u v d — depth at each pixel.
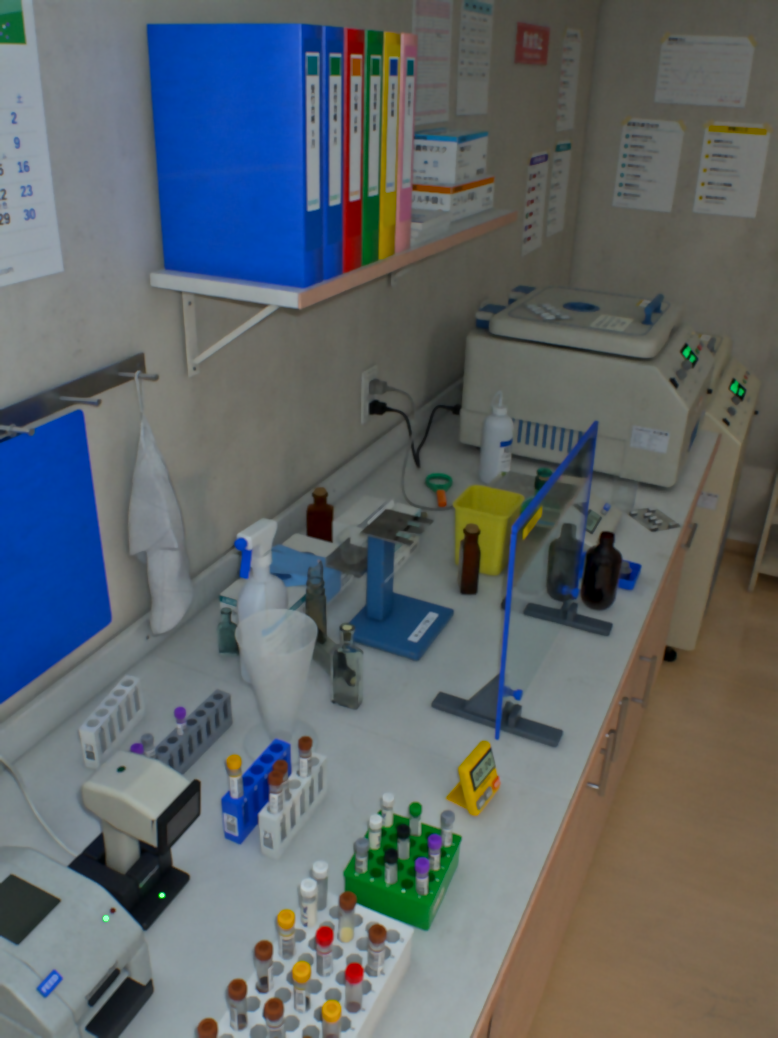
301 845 1.055
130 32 1.078
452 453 2.122
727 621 3.046
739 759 2.432
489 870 1.029
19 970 0.743
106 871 0.949
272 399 1.589
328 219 1.153
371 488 1.937
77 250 1.088
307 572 1.486
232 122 1.085
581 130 3.017
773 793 2.317
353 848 1.053
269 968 0.809
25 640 1.091
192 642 1.414
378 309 1.897
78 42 1.010
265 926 0.952
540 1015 1.751
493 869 1.031
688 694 2.684
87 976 0.771
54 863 0.842
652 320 1.997
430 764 1.185
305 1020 0.800
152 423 1.299
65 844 1.042
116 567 1.298
